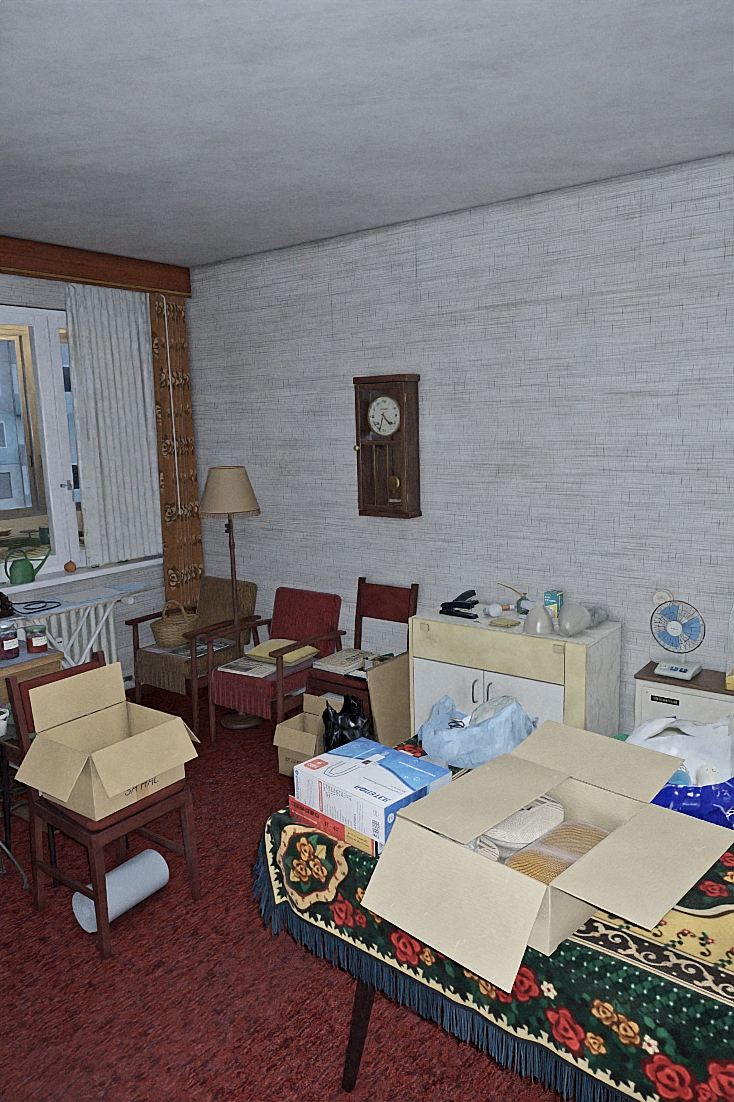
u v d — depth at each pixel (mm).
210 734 4260
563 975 1369
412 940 1597
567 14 1801
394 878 1511
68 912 2731
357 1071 1964
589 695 3075
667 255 2994
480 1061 2050
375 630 4166
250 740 4164
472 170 2925
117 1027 2202
